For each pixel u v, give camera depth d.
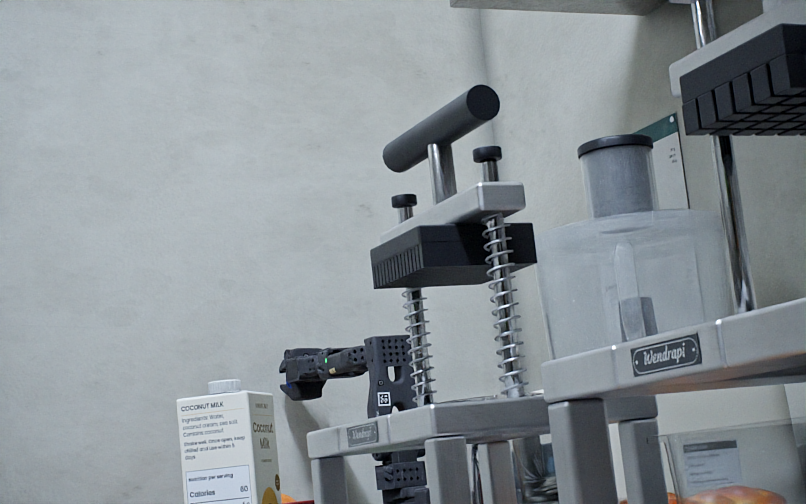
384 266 1.036
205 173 1.983
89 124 1.932
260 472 1.342
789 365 0.704
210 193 1.981
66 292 1.876
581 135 1.944
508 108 2.132
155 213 1.944
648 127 1.795
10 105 1.895
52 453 1.829
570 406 0.816
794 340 0.631
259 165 2.017
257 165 2.016
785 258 1.564
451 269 0.996
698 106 0.801
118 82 1.959
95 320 1.883
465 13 2.201
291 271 2.005
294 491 1.945
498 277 0.959
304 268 2.014
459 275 1.031
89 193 1.913
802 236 1.538
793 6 0.763
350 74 2.102
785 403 1.361
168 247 1.942
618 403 0.932
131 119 1.956
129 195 1.934
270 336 1.974
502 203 0.958
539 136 2.049
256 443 1.343
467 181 2.145
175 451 1.892
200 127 1.994
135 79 1.970
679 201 1.738
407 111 2.128
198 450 1.342
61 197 1.898
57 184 1.899
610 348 0.768
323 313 2.012
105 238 1.910
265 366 1.963
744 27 0.802
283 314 1.988
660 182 1.774
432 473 0.881
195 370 1.923
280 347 1.977
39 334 1.852
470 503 0.878
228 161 2.000
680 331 0.709
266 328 1.974
